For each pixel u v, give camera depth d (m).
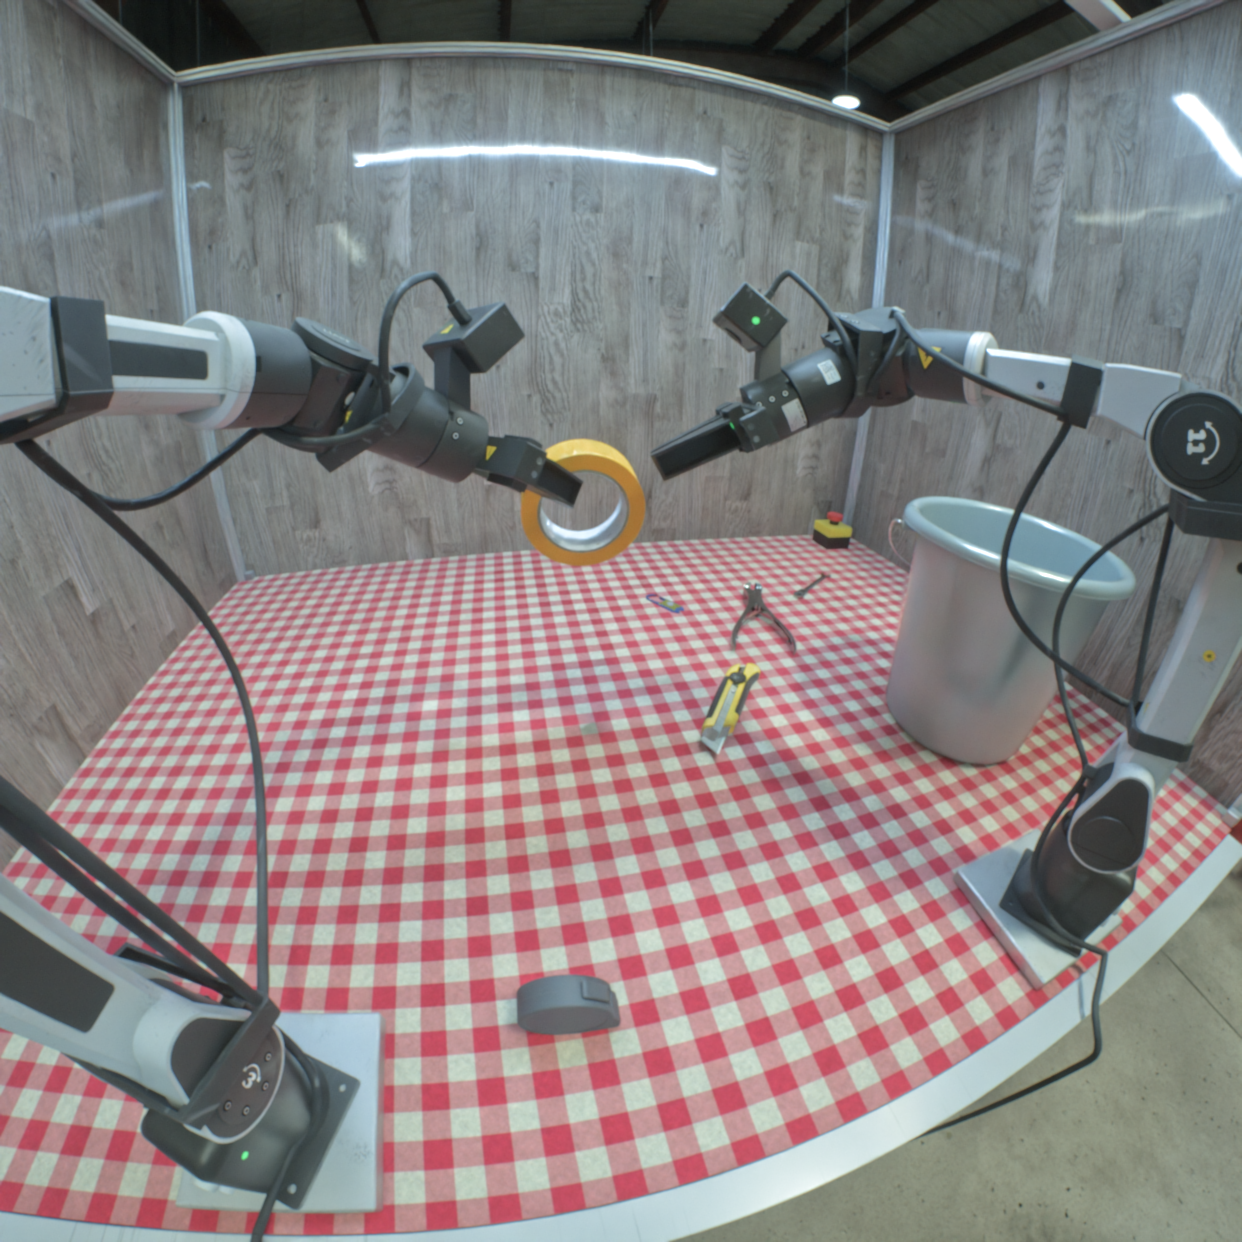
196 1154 0.126
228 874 0.366
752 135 0.761
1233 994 0.602
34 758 0.366
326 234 0.696
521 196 0.751
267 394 0.203
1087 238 0.488
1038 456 0.684
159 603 0.656
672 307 0.917
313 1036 0.250
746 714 0.623
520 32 3.337
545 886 0.405
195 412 0.183
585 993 0.268
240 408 0.192
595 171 0.754
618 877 0.416
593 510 1.090
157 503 0.207
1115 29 0.309
